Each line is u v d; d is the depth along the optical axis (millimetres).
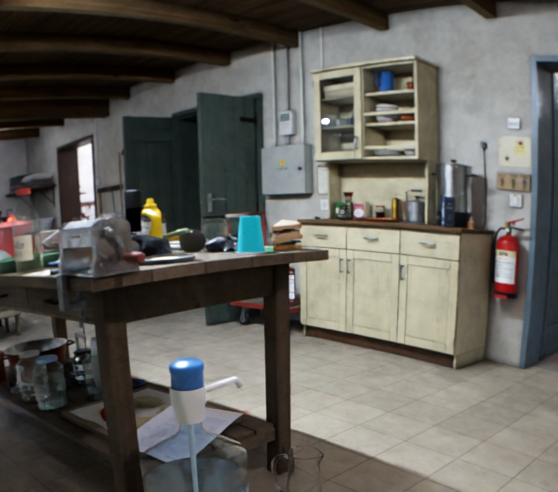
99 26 3036
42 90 4471
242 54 3952
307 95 3728
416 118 2983
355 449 2313
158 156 4786
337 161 3597
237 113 3960
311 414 2676
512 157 2901
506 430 2484
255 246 1626
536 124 2686
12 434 2587
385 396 2898
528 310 3242
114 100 5327
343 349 3774
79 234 1258
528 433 2453
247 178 4276
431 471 2124
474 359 3505
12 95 4294
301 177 3986
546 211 3049
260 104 4040
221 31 3141
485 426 2526
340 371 3305
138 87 4984
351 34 3232
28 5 2205
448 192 3041
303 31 3470
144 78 4390
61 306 1360
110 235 1216
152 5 2681
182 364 1309
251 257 1564
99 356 1508
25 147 7055
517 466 2150
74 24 2905
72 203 6941
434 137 3151
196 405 1347
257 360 3551
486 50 2665
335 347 3824
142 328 4605
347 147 3688
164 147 4787
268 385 1994
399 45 3041
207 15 2954
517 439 2391
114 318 1443
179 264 1413
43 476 2168
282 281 1813
